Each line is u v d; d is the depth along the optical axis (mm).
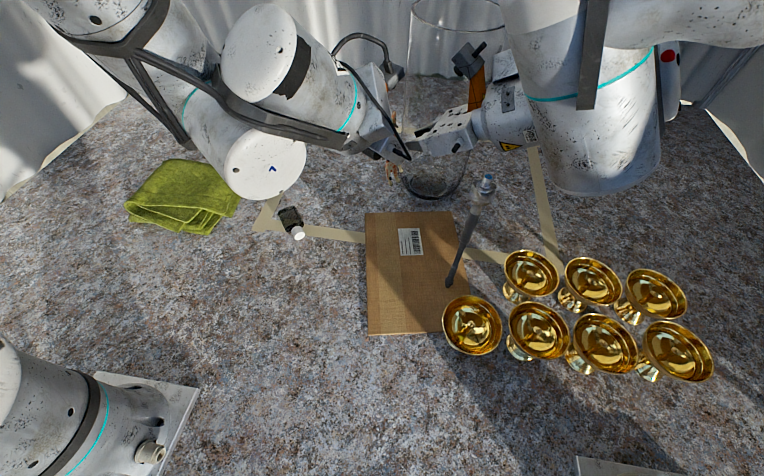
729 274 718
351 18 1093
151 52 314
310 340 602
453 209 809
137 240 724
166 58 324
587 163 309
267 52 306
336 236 748
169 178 796
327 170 880
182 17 327
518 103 403
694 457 510
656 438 524
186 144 400
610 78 257
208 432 510
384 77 476
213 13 1152
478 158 930
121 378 540
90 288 651
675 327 560
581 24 236
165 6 304
